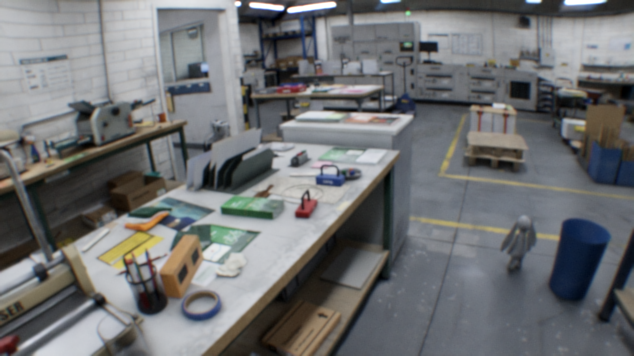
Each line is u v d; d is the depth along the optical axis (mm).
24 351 511
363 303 1851
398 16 9623
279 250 961
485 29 8541
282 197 1303
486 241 2303
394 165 1874
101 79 2816
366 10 10014
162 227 1132
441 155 4260
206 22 4539
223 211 1201
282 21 11475
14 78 2075
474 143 3708
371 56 8524
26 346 513
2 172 1751
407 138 2105
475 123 4497
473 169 3707
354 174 1448
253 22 10514
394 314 1740
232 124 4825
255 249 973
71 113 2582
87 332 574
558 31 7482
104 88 2868
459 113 6942
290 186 1406
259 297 770
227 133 3352
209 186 1446
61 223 2593
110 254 962
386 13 9766
